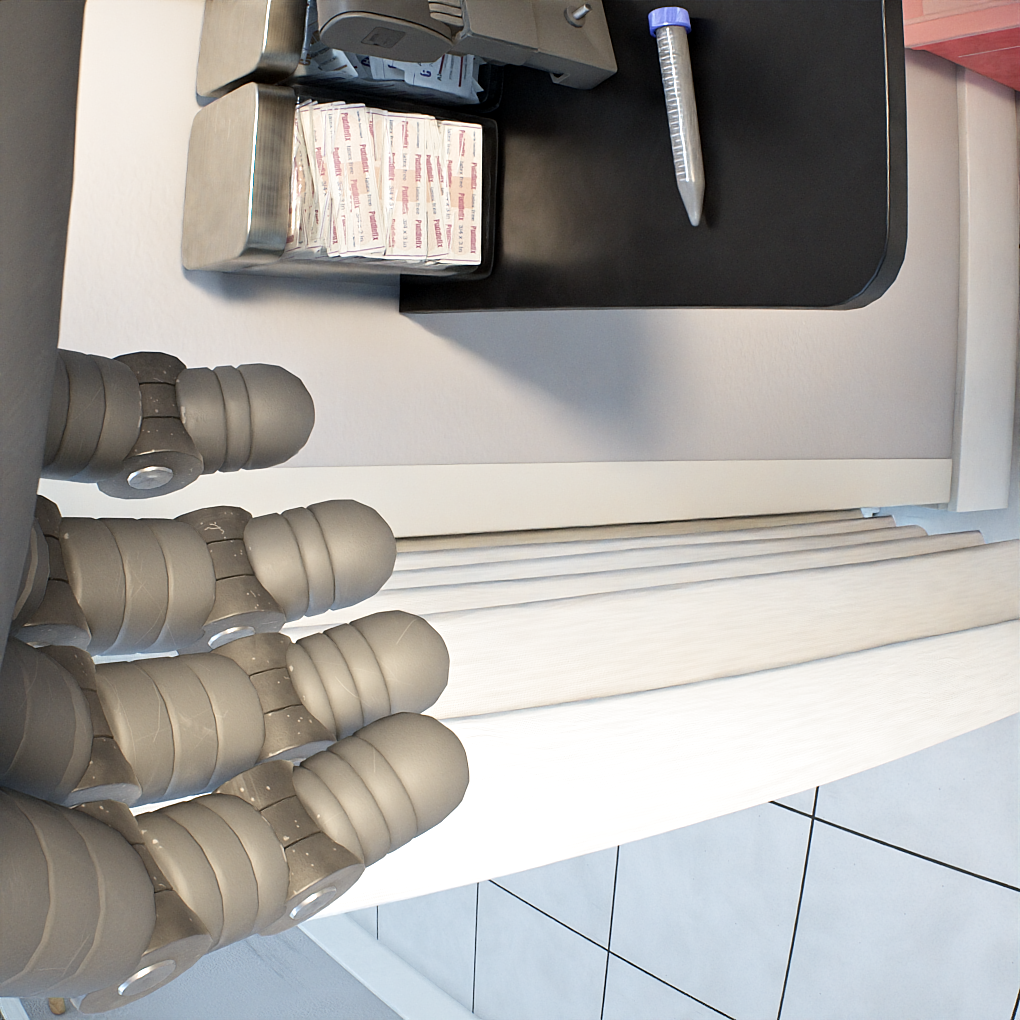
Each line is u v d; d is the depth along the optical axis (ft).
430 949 8.324
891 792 4.978
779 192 1.711
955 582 3.054
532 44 1.849
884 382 3.852
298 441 0.674
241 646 0.564
